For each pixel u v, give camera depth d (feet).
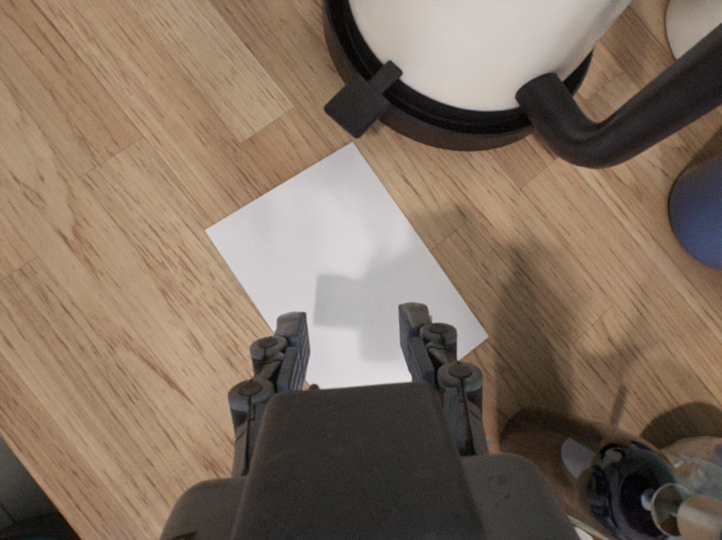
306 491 0.198
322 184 0.906
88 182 0.839
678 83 0.533
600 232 0.992
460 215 0.946
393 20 0.757
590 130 0.703
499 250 0.947
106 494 0.764
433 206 0.940
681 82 0.529
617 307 0.970
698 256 0.992
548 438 0.748
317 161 0.916
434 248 0.925
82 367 0.788
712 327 0.998
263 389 0.484
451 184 0.954
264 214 0.878
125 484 0.770
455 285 0.920
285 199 0.889
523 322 0.930
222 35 0.926
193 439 0.798
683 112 0.551
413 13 0.717
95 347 0.797
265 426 0.245
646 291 0.987
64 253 0.813
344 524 0.181
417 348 0.554
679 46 1.072
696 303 1.002
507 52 0.716
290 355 0.558
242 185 0.884
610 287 0.974
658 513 0.573
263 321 0.849
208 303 0.839
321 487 0.200
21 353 0.777
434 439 0.225
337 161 0.919
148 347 0.810
